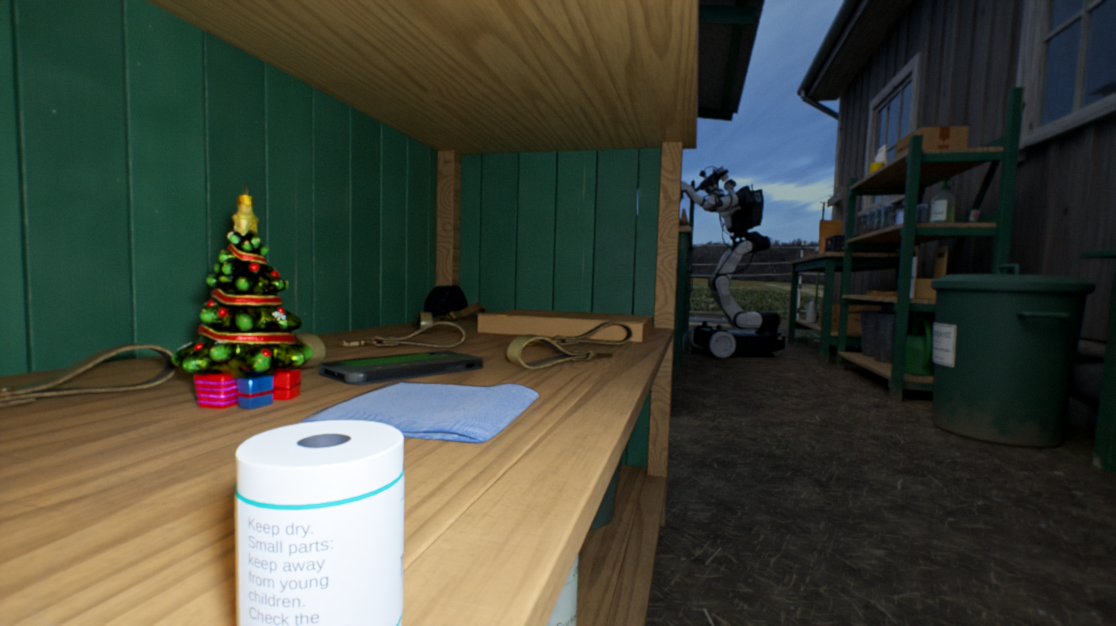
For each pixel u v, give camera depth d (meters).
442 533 0.202
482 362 0.569
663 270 1.158
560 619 0.572
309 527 0.113
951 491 1.463
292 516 0.113
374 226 1.048
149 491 0.231
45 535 0.191
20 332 0.506
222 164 0.710
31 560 0.175
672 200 1.143
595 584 0.754
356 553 0.119
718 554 1.081
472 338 0.851
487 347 0.746
